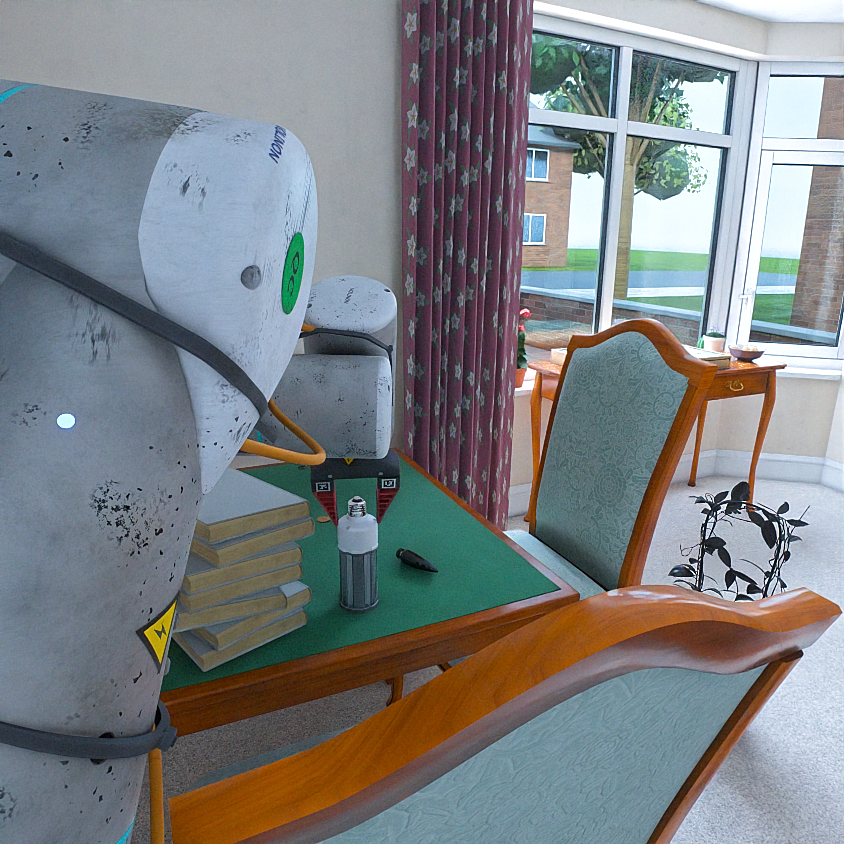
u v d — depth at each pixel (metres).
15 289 0.176
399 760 0.275
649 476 1.319
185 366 0.188
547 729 0.337
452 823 0.361
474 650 0.935
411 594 0.958
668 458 1.286
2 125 0.179
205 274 0.179
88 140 0.180
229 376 0.188
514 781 0.362
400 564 1.046
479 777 0.337
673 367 1.317
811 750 1.521
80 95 0.195
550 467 1.586
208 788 0.276
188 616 0.762
